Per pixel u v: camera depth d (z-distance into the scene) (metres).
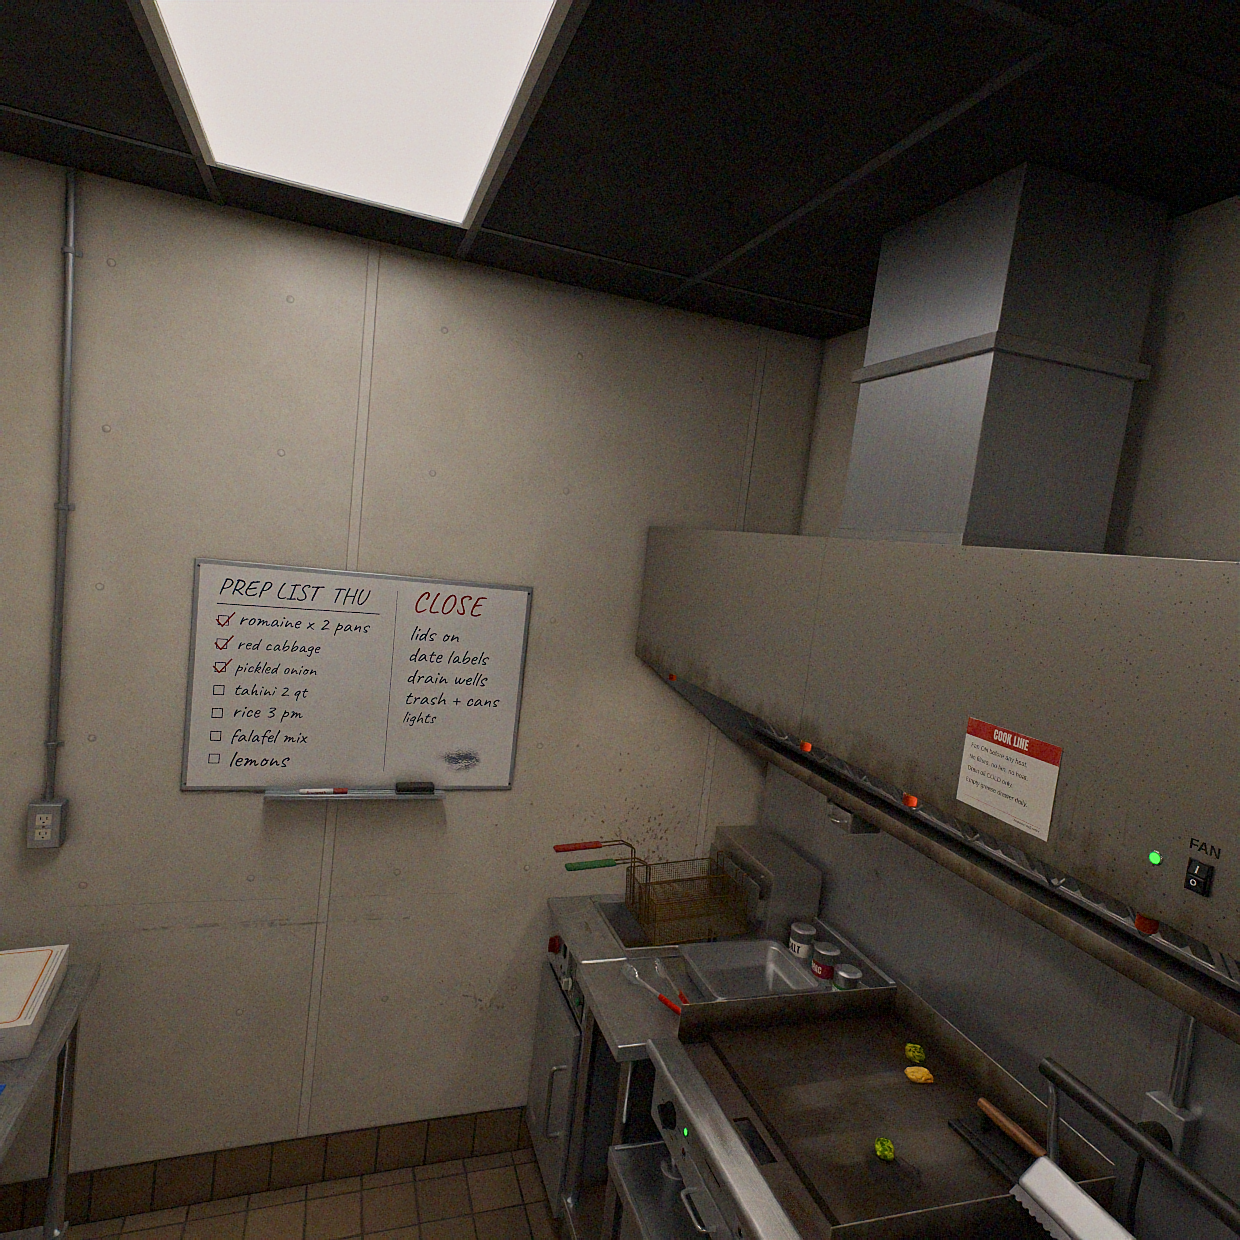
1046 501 1.570
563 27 1.217
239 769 2.323
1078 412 1.566
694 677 2.203
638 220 1.901
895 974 2.197
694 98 1.368
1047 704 1.125
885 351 1.782
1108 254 1.537
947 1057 1.919
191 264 2.133
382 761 2.448
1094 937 1.489
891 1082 1.830
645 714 2.718
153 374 2.137
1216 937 0.904
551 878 2.688
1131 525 1.648
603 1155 2.367
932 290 1.655
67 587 2.140
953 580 1.309
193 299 2.144
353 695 2.395
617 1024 1.996
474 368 2.392
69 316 2.047
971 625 1.266
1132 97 1.249
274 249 2.188
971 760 1.244
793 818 2.711
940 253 1.641
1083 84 1.228
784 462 2.759
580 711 2.642
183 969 2.358
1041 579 1.149
